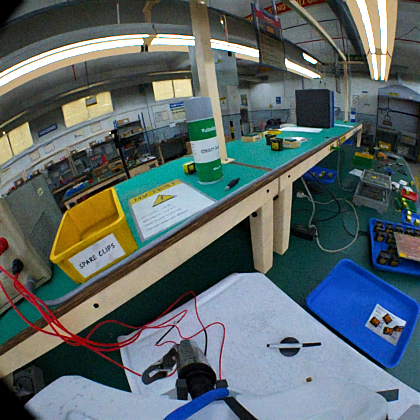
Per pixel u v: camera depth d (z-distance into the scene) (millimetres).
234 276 524
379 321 302
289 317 385
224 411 50
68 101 2050
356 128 1390
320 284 459
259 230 466
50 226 232
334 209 832
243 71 6446
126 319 416
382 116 3905
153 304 478
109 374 236
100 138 3595
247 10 1859
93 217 300
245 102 7171
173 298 502
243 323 389
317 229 711
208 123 342
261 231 462
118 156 3987
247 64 5827
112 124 3723
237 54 1007
